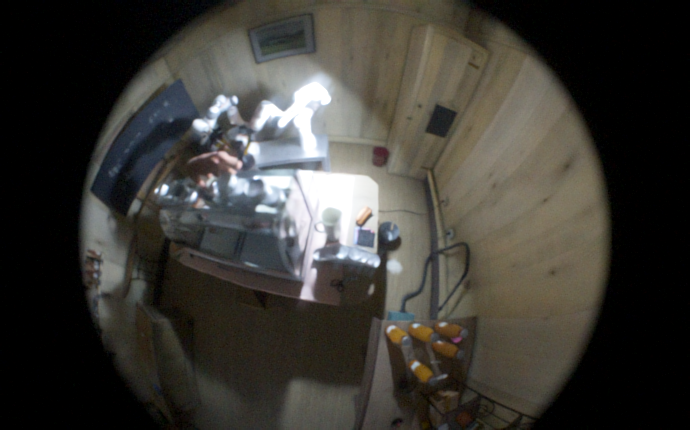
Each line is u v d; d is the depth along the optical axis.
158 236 1.512
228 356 1.314
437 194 1.828
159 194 0.491
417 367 0.688
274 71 1.261
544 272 0.387
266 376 1.276
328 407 1.158
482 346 0.711
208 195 0.586
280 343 1.452
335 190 1.278
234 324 1.486
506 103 0.485
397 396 0.694
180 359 0.951
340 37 0.854
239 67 1.049
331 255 0.943
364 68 1.263
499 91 0.491
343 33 0.798
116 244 0.589
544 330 0.271
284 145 1.451
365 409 0.676
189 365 1.057
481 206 1.028
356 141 2.475
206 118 0.600
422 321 0.893
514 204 0.662
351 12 0.497
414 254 1.838
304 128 1.208
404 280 1.729
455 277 1.317
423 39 0.523
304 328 1.531
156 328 0.718
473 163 1.092
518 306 0.527
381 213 2.025
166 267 1.658
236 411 0.958
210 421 0.696
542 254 0.420
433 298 1.612
